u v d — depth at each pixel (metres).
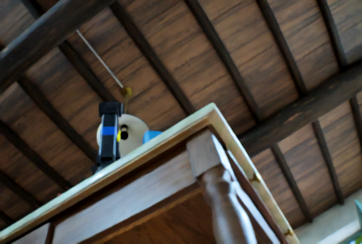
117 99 2.530
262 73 2.571
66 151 2.734
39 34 1.937
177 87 2.475
